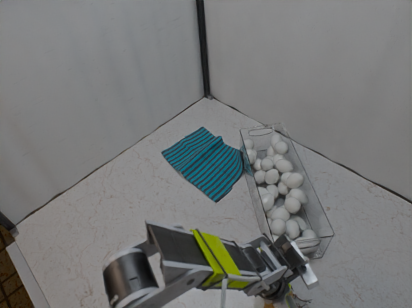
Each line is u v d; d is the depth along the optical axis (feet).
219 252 1.371
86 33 2.659
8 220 2.901
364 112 2.680
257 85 3.480
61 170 3.156
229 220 2.869
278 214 2.585
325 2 2.401
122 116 3.396
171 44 3.438
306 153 3.381
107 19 2.743
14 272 5.470
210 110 4.096
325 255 2.546
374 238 2.610
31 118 2.665
